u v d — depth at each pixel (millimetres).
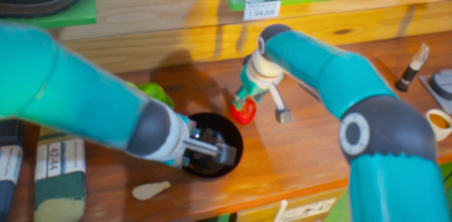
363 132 370
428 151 355
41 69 294
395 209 325
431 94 1020
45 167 738
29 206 718
